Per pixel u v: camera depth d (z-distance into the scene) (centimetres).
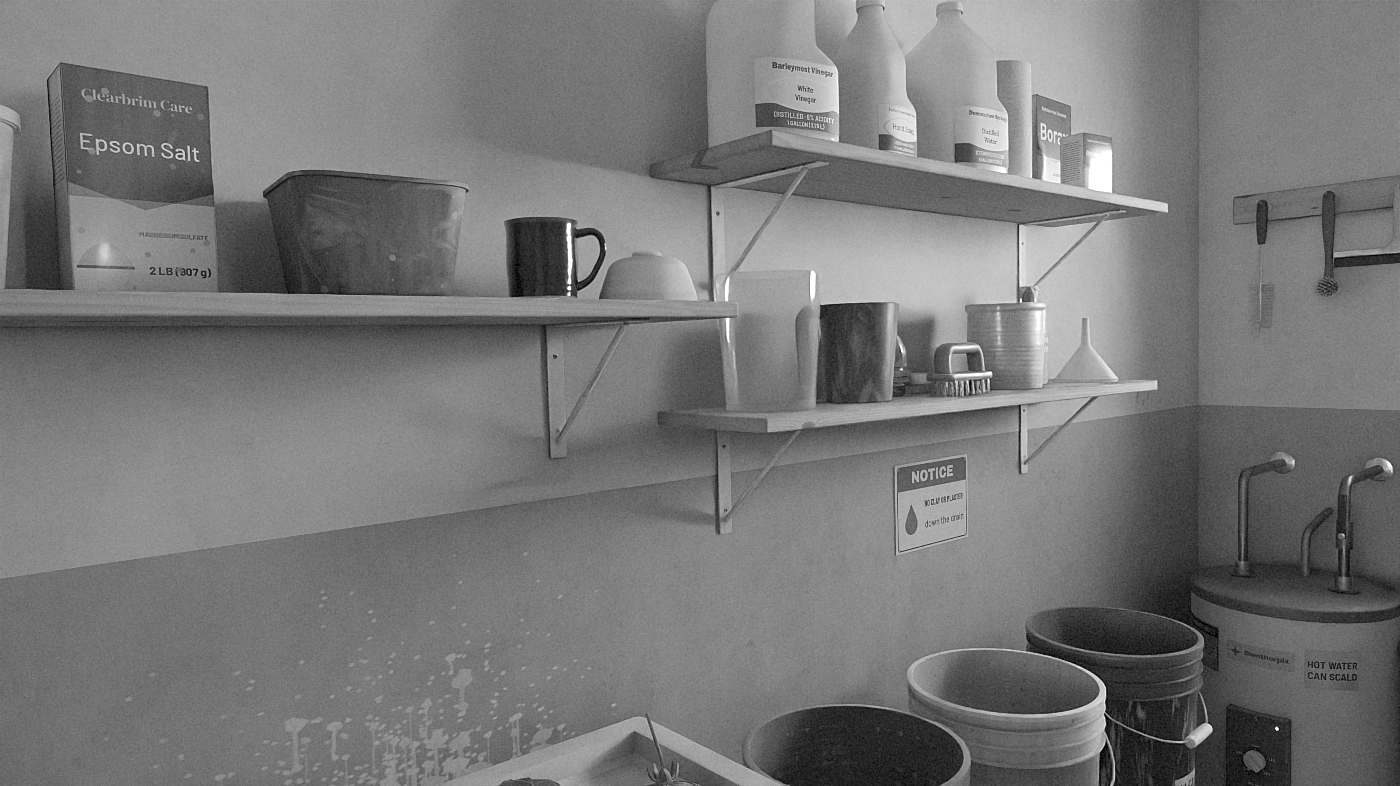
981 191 143.5
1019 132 158.3
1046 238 191.7
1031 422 189.5
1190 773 159.1
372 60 100.3
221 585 91.7
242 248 92.3
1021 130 158.5
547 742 116.4
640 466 125.0
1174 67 229.4
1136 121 216.8
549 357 115.0
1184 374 237.1
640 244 124.2
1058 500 197.3
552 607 116.5
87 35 83.5
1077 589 203.4
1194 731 157.2
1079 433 202.5
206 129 80.6
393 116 101.9
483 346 109.5
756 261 138.1
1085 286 202.8
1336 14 214.9
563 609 117.5
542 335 114.7
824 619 149.7
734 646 137.0
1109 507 212.3
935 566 169.1
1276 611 190.3
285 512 95.5
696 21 129.6
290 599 96.0
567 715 118.3
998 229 180.1
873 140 130.4
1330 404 220.1
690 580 131.1
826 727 135.7
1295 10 221.2
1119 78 210.9
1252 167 230.2
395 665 103.4
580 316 92.6
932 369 167.2
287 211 83.2
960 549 174.1
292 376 95.6
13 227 80.3
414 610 104.7
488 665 110.9
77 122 73.9
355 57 99.1
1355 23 212.2
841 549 152.1
